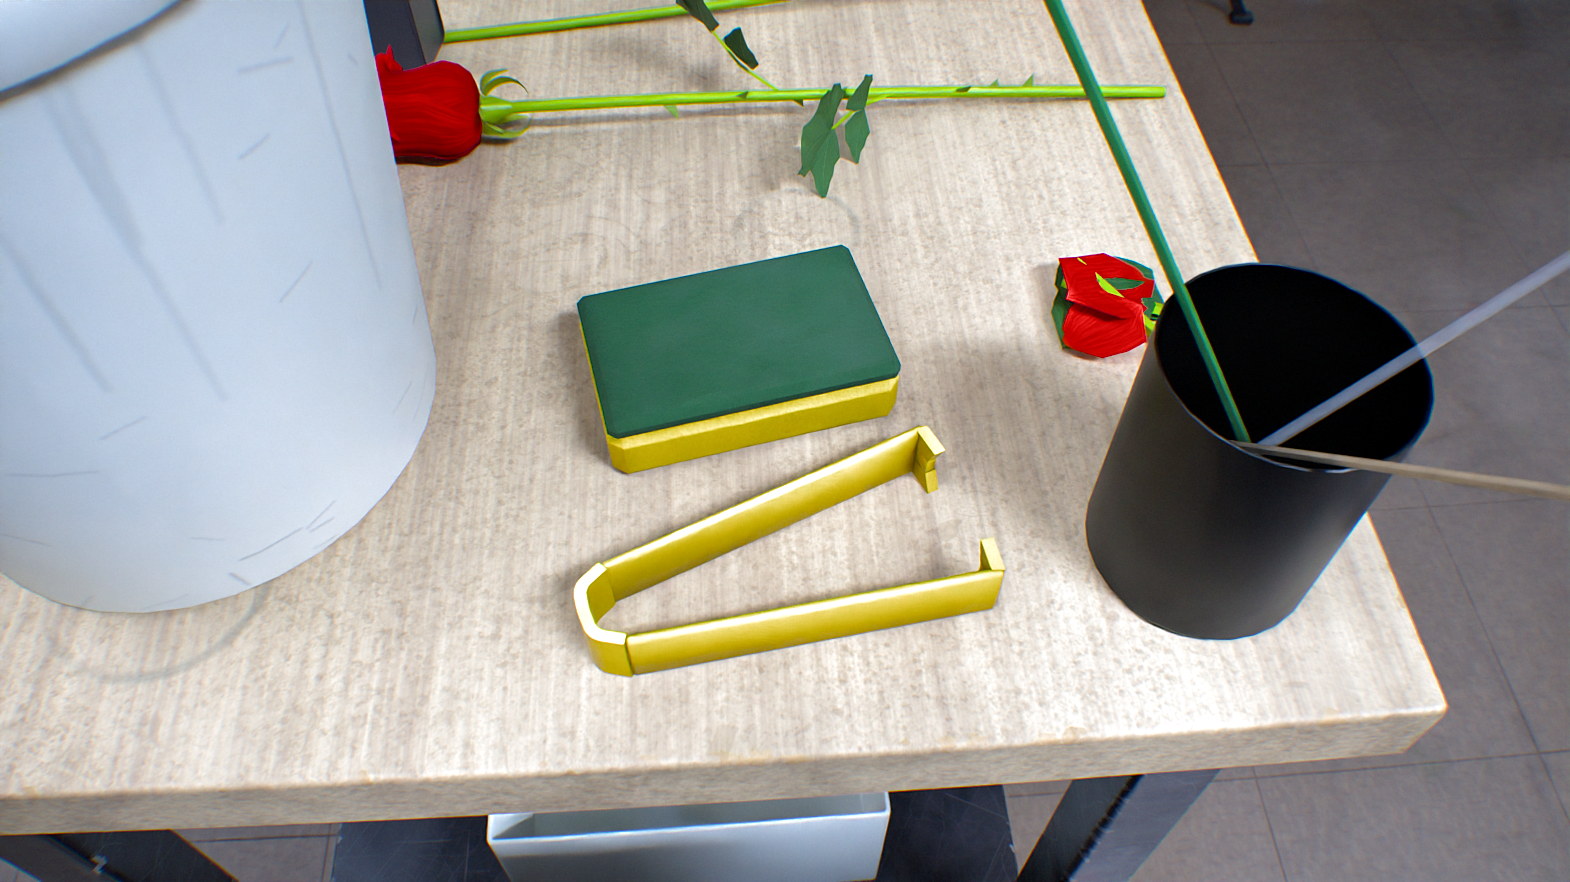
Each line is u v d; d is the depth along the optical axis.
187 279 0.288
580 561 0.407
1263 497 0.319
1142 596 0.383
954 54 0.585
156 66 0.246
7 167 0.236
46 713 0.373
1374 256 1.574
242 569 0.386
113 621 0.393
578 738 0.368
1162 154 0.537
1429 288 1.537
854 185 0.525
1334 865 1.081
